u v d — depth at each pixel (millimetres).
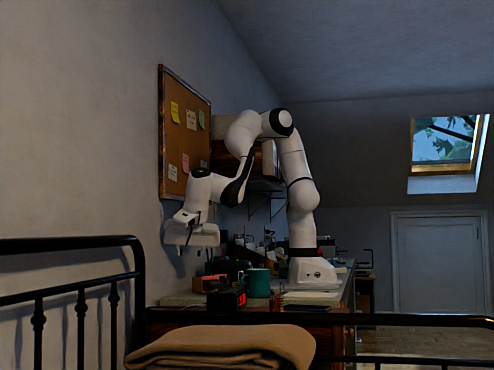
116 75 1589
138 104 1739
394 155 5282
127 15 1678
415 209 5750
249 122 2029
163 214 1922
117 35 1604
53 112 1259
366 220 5848
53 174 1250
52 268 1234
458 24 3073
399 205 5781
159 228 1880
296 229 2135
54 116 1262
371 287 5750
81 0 1403
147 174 1792
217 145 2511
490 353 4158
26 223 1145
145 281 1584
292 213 2193
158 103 1910
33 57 1189
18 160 1125
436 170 5551
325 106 4957
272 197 3960
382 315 1423
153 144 1852
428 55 3624
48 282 1217
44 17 1235
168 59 2023
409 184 5645
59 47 1293
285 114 2068
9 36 1110
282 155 2160
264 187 2976
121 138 1608
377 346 4465
